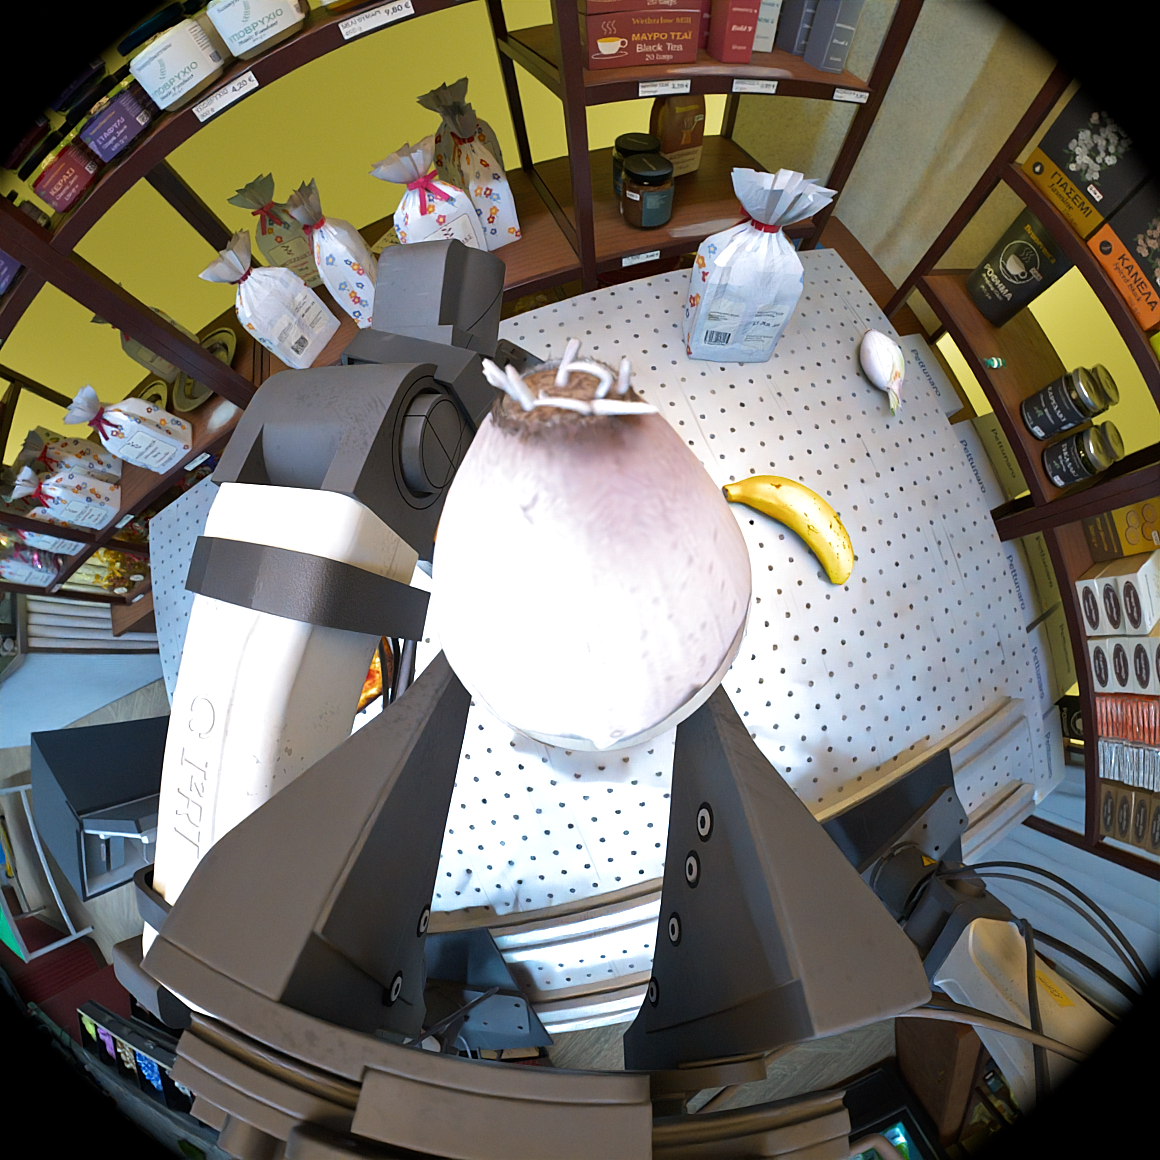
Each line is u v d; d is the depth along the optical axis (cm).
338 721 12.3
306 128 35.0
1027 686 35.1
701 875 6.5
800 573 39.9
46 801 59.4
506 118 46.4
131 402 41.5
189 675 9.3
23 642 53.5
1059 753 50.8
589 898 36.8
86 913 128.3
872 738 36.9
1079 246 19.1
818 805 36.5
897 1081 72.7
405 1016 6.2
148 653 99.6
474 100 41.4
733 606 5.4
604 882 37.2
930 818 29.9
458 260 15.4
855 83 24.6
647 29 21.1
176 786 8.1
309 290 45.5
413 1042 14.0
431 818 7.3
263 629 9.6
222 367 42.8
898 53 17.5
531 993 35.2
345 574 10.5
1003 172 22.6
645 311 45.3
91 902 129.4
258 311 40.6
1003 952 11.4
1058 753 50.8
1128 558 31.9
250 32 9.7
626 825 38.0
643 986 32.5
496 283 17.8
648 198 45.5
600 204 54.0
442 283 14.8
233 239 33.1
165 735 116.9
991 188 26.3
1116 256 15.4
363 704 39.9
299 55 13.6
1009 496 59.4
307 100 30.6
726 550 5.2
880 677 37.7
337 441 11.3
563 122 49.7
